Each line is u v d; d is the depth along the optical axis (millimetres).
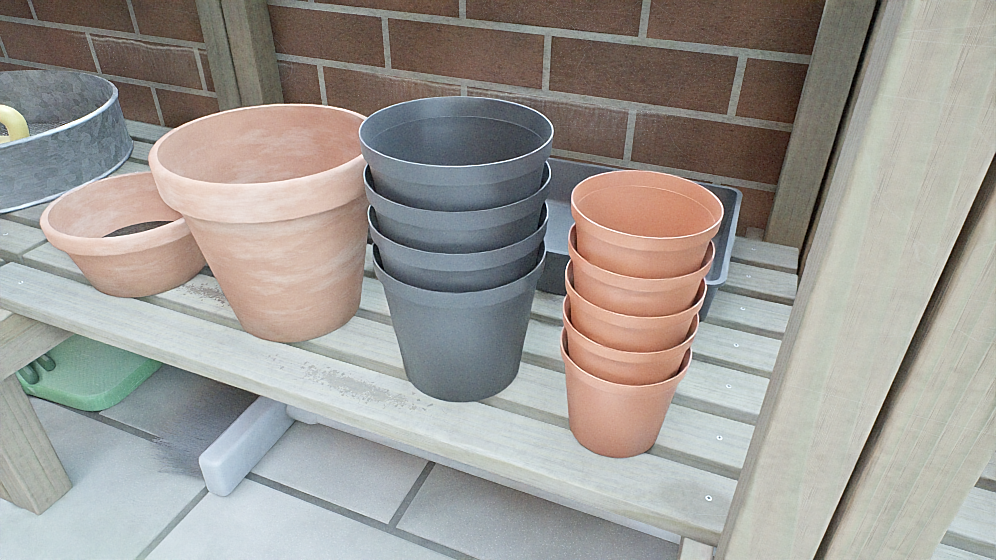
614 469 470
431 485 790
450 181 400
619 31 764
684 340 456
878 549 315
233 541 724
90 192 671
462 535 733
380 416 510
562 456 479
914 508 296
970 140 216
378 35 884
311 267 532
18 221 776
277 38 948
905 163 227
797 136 684
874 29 612
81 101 997
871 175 233
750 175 790
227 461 745
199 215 481
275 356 567
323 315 574
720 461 477
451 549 722
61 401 883
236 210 473
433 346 484
